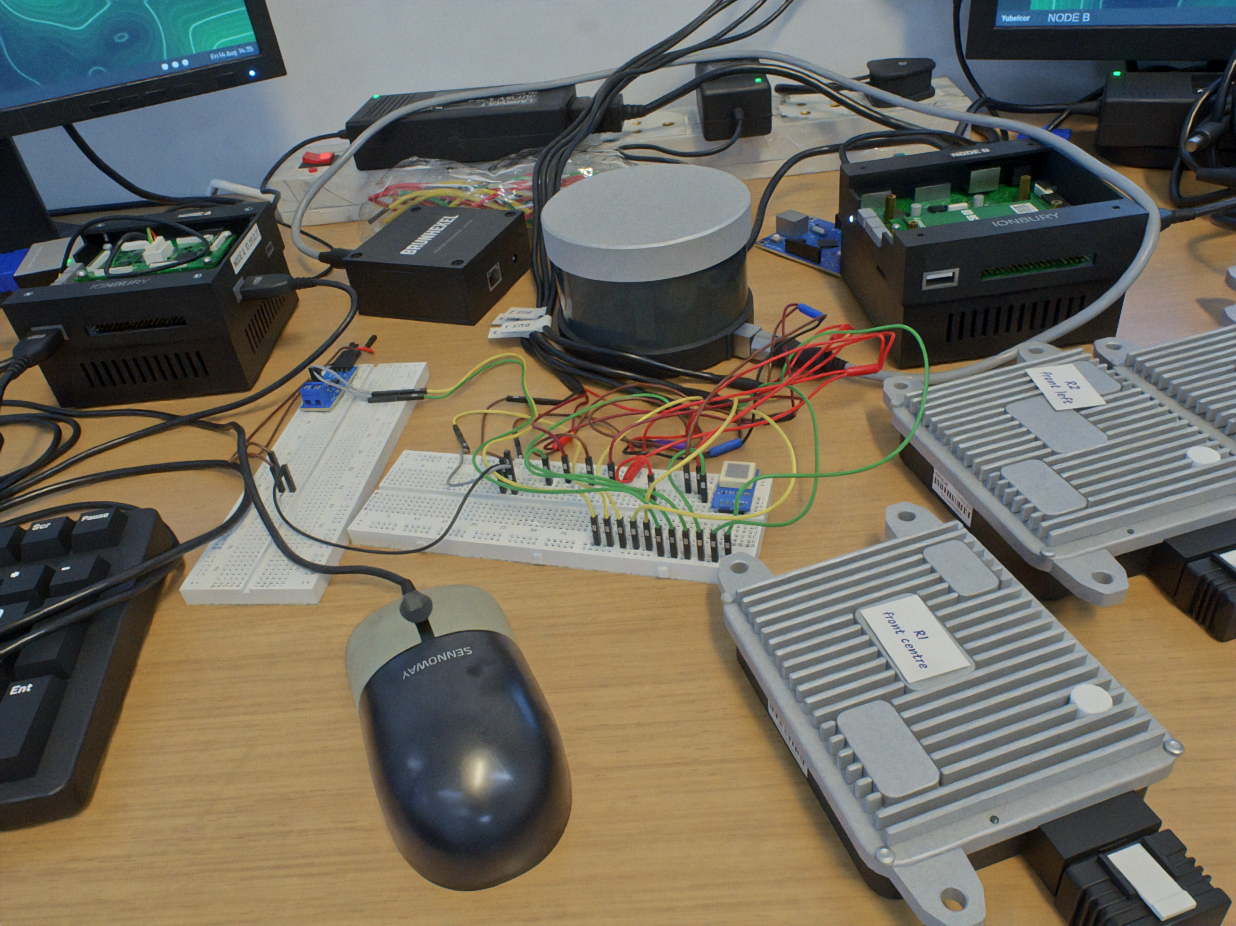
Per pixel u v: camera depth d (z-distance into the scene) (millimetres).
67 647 333
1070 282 435
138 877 286
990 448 355
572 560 370
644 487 394
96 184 785
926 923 232
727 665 325
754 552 356
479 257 537
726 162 665
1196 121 579
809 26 711
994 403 377
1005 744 260
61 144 766
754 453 419
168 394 509
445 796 263
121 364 498
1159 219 420
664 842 276
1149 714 256
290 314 574
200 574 381
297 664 348
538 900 266
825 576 311
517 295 568
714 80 631
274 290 496
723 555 356
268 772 311
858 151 661
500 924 262
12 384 548
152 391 508
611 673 328
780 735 300
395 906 269
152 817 302
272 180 675
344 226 687
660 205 469
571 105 649
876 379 443
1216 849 257
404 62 727
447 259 533
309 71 732
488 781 265
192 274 481
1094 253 427
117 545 380
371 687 295
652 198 477
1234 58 535
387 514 399
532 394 478
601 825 282
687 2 702
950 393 387
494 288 558
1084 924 238
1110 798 251
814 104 677
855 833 246
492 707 277
